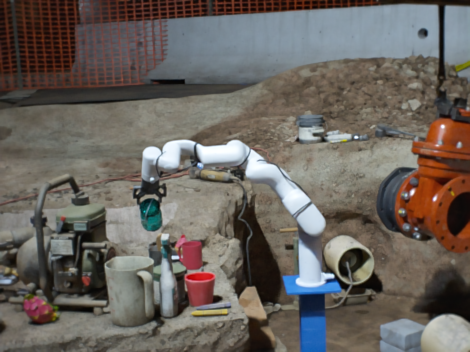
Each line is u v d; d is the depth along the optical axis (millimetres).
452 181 4017
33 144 6501
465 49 7847
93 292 2704
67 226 2609
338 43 8601
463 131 4104
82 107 7048
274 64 8975
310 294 3191
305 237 3174
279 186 3112
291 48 8921
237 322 2523
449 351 3672
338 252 5374
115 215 4252
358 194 5518
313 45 8768
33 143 6518
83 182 4897
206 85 9120
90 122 6866
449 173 4084
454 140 4080
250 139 5761
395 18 8230
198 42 9617
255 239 5388
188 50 9706
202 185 4629
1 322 2576
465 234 4150
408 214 4267
